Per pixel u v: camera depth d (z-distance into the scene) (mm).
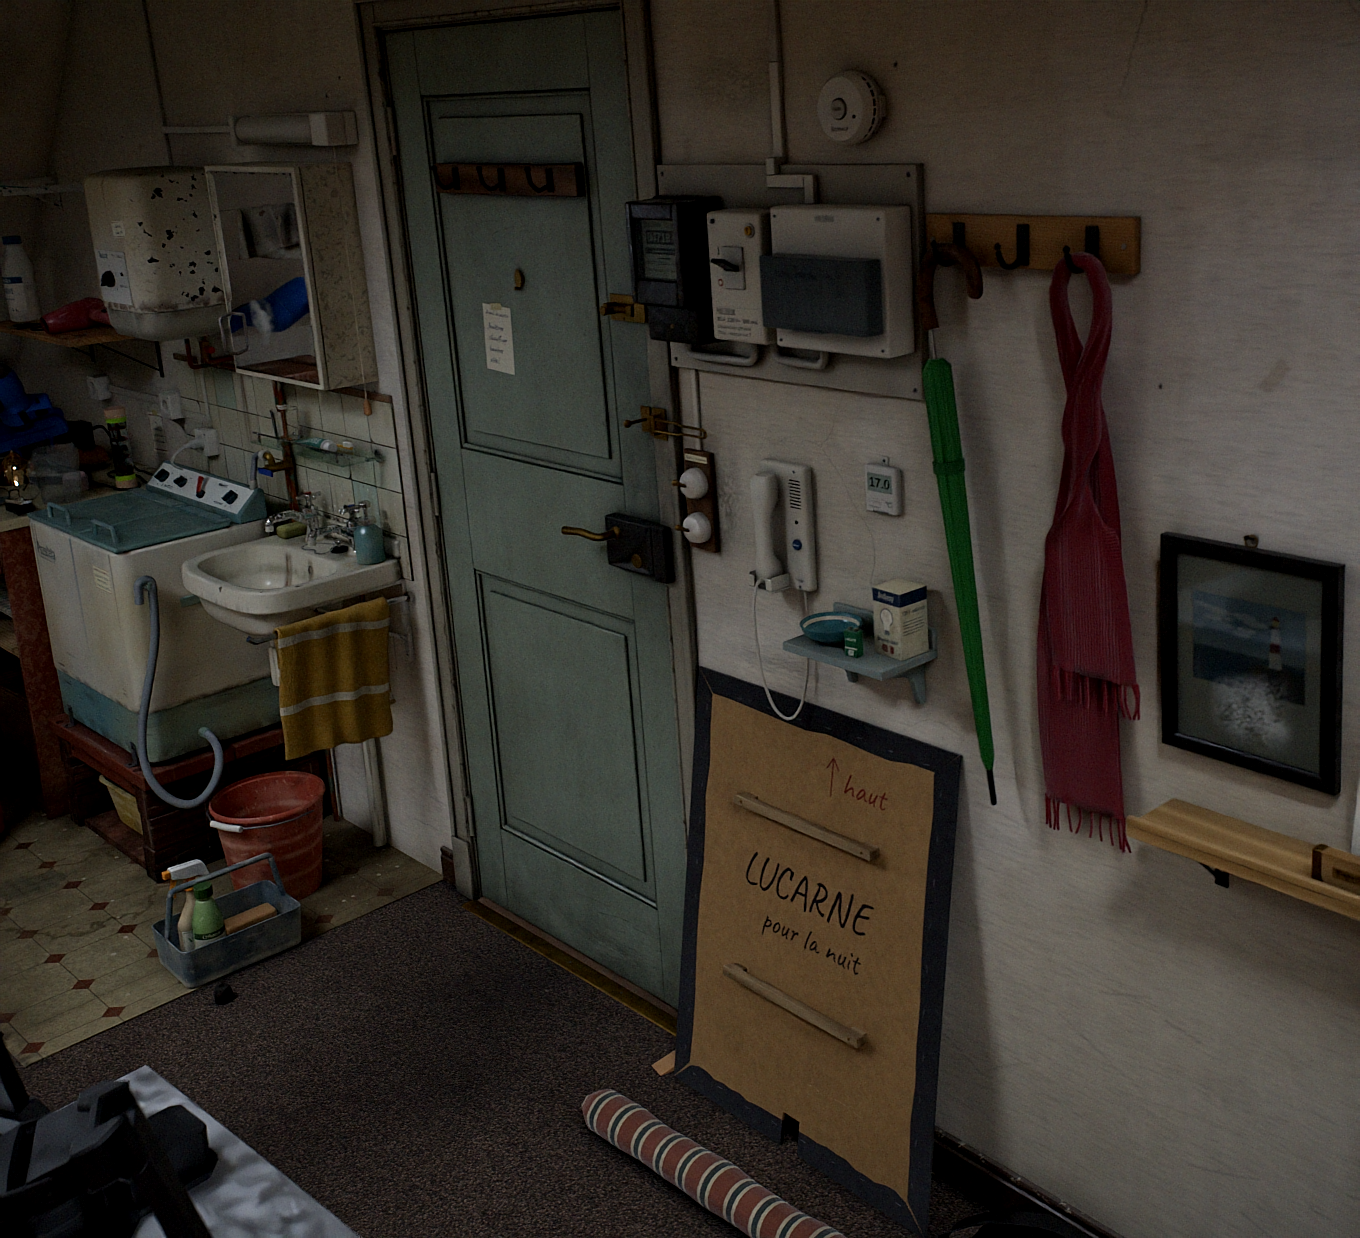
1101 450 2270
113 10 4409
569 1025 3430
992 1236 2645
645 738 3316
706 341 2804
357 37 3511
